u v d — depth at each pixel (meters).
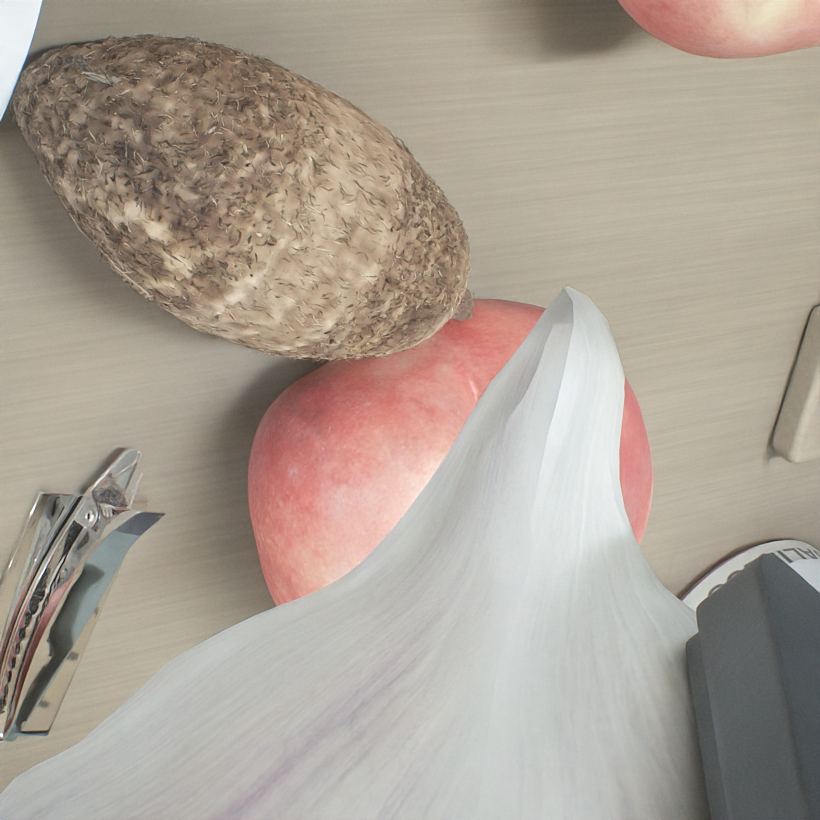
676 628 0.128
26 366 0.448
